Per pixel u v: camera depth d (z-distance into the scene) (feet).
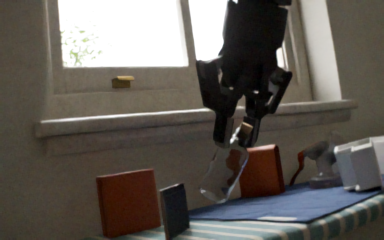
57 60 3.209
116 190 2.333
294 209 2.383
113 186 2.325
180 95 3.740
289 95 4.521
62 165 2.721
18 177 2.553
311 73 4.726
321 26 4.564
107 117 2.805
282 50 4.657
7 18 2.613
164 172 3.140
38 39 2.718
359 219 2.161
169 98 3.674
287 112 3.752
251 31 1.624
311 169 4.045
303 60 4.721
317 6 4.580
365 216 2.192
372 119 4.751
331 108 4.118
